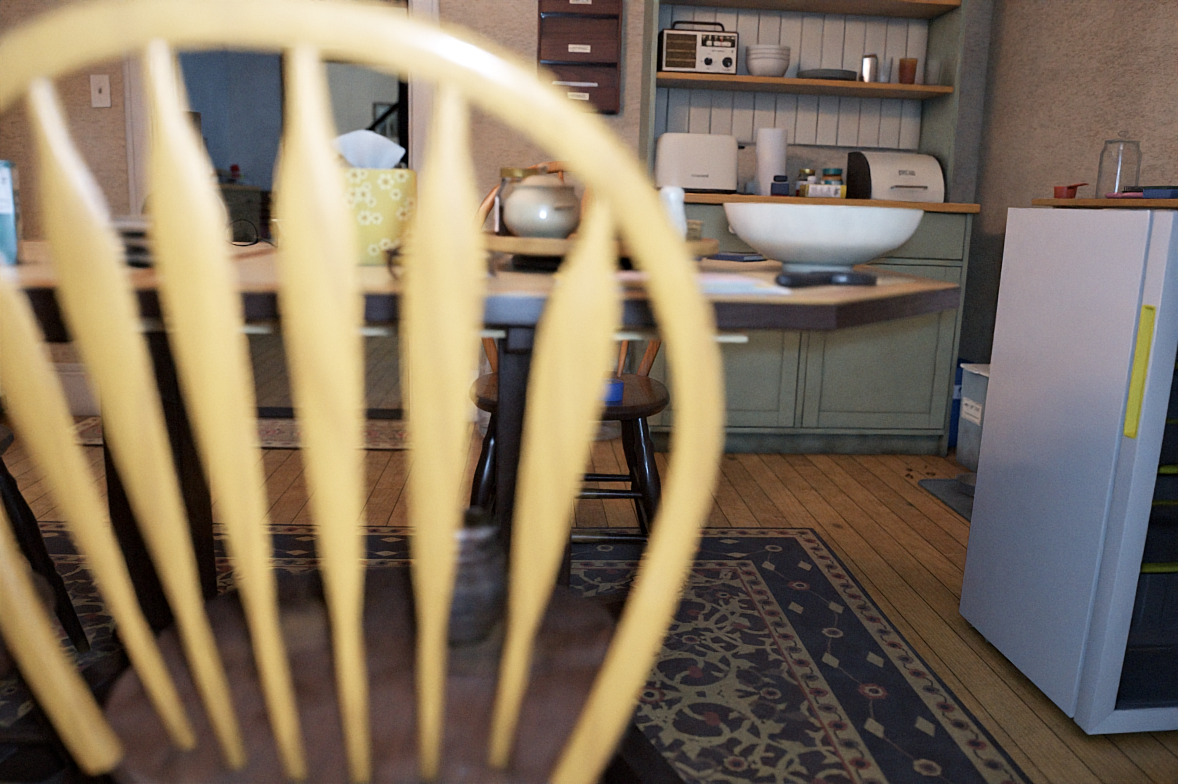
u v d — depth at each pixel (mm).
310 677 743
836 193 2932
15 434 3032
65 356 3293
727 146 2860
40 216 3185
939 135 3123
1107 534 1373
